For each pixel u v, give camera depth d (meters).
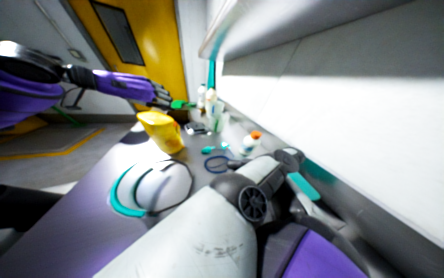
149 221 0.169
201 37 1.247
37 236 0.140
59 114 1.487
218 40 0.350
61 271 0.119
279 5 0.165
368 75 0.170
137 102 0.390
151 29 1.125
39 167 0.925
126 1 0.954
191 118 0.600
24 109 0.287
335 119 0.215
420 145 0.137
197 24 1.154
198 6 1.057
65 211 0.166
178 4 1.015
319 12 0.168
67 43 1.021
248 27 0.243
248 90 0.512
